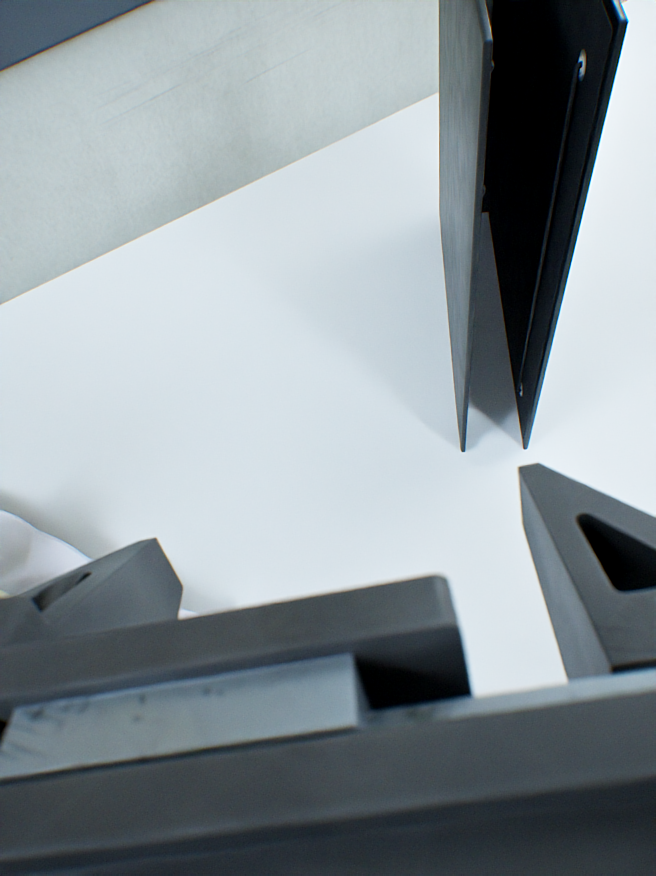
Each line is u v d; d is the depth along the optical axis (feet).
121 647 0.237
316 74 3.021
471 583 1.349
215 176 3.123
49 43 2.322
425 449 1.541
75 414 1.796
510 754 0.172
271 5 2.693
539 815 0.169
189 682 0.227
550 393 1.563
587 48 0.812
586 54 0.817
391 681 0.229
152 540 0.418
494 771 0.169
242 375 1.766
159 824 0.180
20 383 1.900
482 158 0.841
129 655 0.233
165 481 1.622
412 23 3.094
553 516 0.349
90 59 2.483
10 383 1.907
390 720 0.215
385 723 0.215
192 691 0.223
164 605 0.416
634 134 2.015
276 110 3.045
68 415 1.799
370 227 1.998
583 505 0.350
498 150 1.643
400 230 1.967
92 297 2.051
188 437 1.684
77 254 3.034
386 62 3.171
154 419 1.737
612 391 1.536
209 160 3.047
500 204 1.656
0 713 0.238
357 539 1.447
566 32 0.911
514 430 1.526
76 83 2.516
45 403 1.839
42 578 1.497
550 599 0.376
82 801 0.191
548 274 1.113
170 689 0.226
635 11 2.379
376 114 3.359
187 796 0.185
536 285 1.180
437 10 3.115
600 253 1.776
